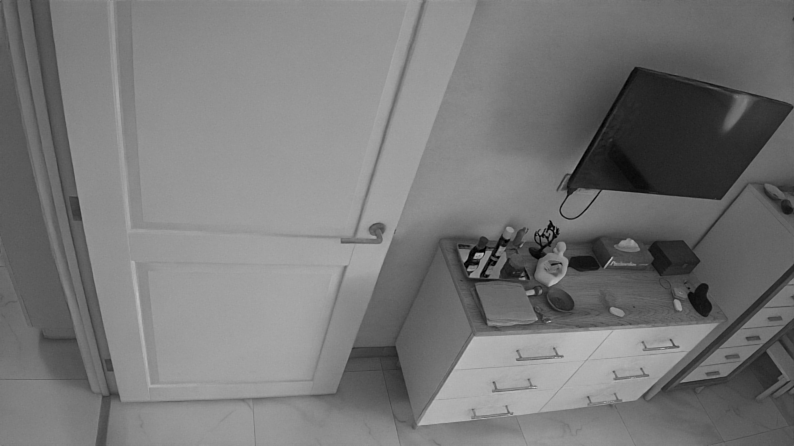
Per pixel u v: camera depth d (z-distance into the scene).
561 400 2.291
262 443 2.060
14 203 1.624
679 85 1.441
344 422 2.218
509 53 1.489
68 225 1.394
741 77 1.728
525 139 1.735
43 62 1.081
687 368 2.422
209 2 1.037
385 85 1.264
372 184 1.480
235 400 2.164
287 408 2.199
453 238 2.016
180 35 1.072
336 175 1.430
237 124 1.254
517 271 1.893
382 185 1.489
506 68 1.523
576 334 1.868
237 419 2.106
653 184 1.728
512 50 1.484
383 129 1.363
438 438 2.270
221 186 1.375
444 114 1.597
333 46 1.164
